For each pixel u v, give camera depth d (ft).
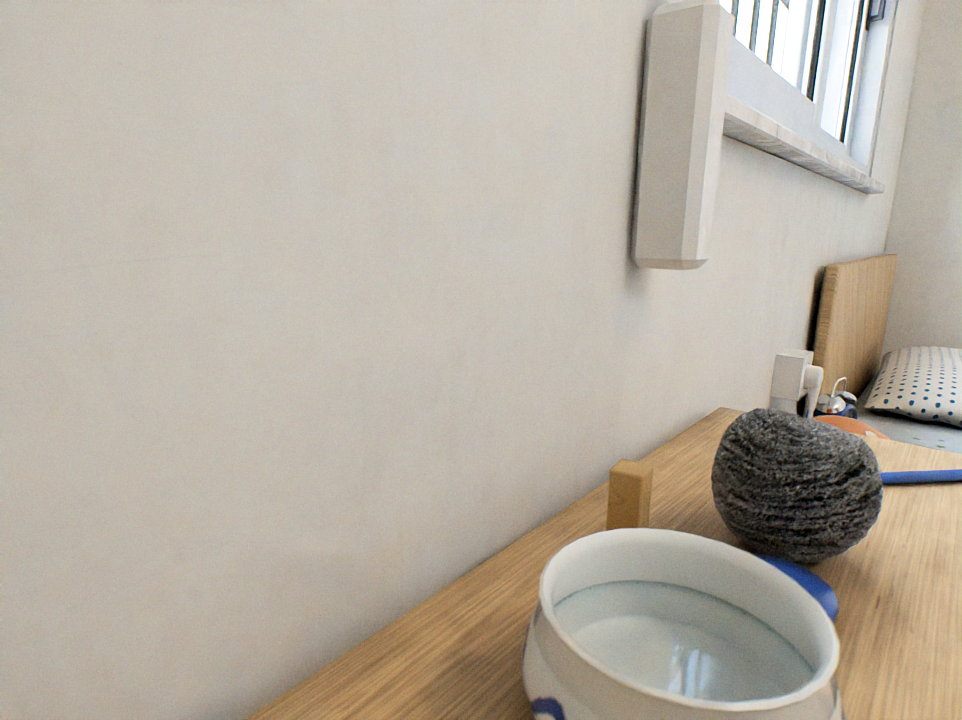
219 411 0.695
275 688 0.822
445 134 0.910
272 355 0.738
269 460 0.758
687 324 1.848
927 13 5.139
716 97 1.296
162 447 0.650
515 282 1.111
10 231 0.519
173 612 0.690
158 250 0.616
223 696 0.760
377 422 0.893
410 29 0.826
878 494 1.026
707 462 1.580
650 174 1.365
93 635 0.625
